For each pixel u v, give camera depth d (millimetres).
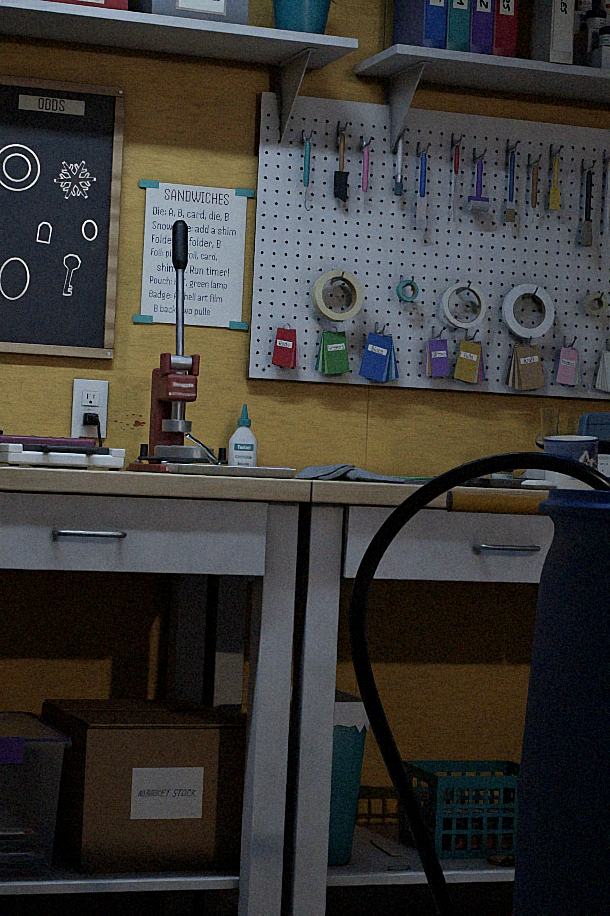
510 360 4233
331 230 4100
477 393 4237
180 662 3947
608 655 1580
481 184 4169
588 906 1575
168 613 4017
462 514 3537
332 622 3477
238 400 4063
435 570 3521
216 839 3552
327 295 4098
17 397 3915
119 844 3491
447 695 4217
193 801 3536
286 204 4068
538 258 4254
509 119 4231
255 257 4047
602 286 4304
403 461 4182
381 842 3866
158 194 4003
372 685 2069
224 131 4052
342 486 3450
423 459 4197
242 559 3404
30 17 3744
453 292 4190
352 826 3648
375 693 2070
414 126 4160
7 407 3909
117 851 3490
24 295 3909
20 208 3905
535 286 4219
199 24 3783
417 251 4163
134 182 3991
